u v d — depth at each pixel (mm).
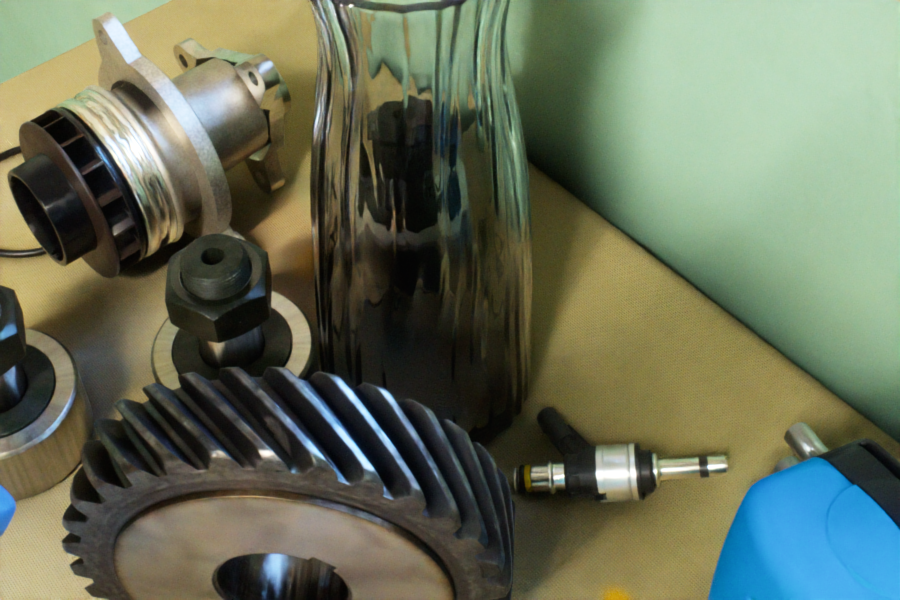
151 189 518
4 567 464
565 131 583
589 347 521
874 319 473
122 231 512
